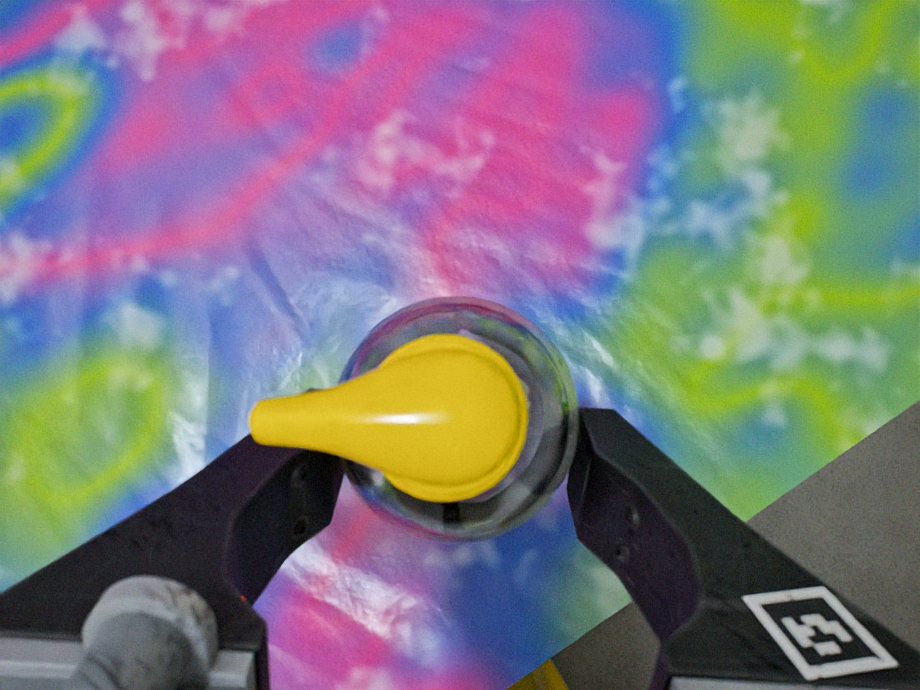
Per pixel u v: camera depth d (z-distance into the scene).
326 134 0.267
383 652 0.244
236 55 0.271
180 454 0.255
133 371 0.259
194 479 0.128
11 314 0.263
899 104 0.260
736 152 0.260
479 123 0.265
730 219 0.257
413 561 0.247
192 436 0.255
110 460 0.255
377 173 0.264
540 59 0.267
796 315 0.252
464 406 0.091
